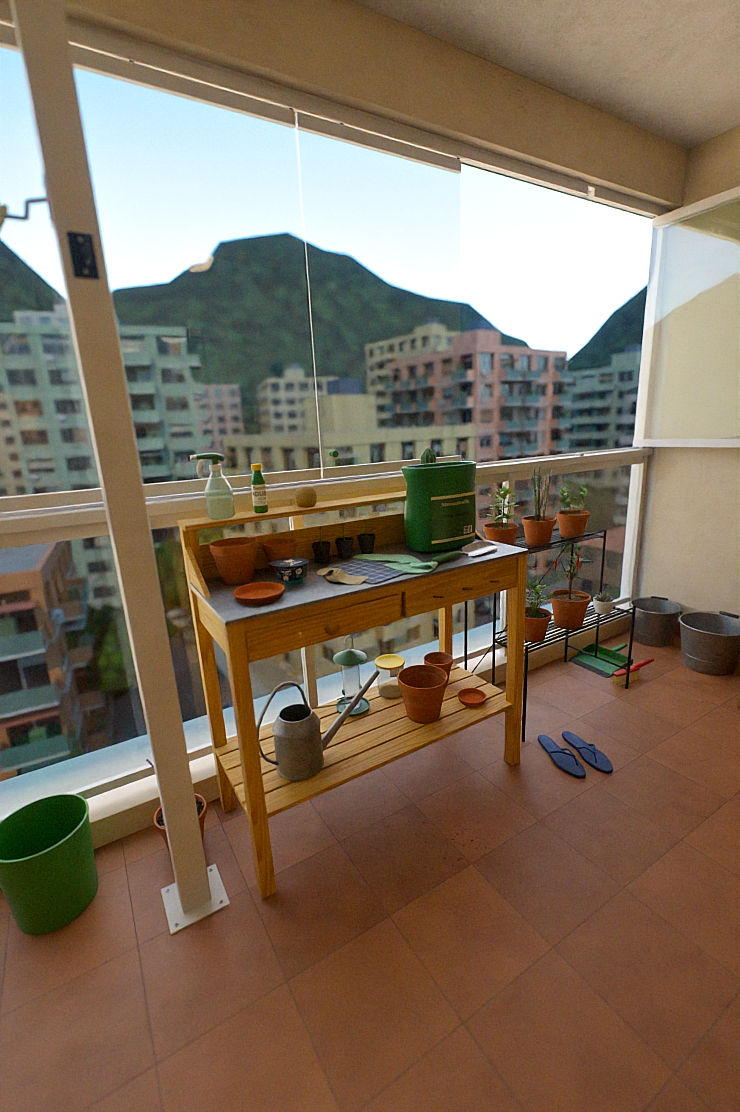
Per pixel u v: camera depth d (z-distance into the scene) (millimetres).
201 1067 1050
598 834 1585
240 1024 1123
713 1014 1098
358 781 1875
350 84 1571
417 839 1600
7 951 1309
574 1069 1017
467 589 1583
